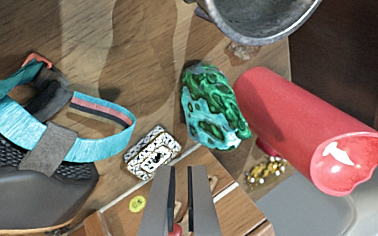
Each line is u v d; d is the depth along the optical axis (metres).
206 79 0.278
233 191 0.322
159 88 0.311
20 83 0.219
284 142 0.296
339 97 0.553
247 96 0.343
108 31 0.252
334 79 0.537
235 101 0.266
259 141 0.447
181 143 0.374
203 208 0.102
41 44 0.231
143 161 0.322
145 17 0.263
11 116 0.178
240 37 0.137
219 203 0.317
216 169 0.350
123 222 0.337
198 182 0.118
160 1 0.262
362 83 0.482
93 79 0.269
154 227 0.092
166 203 0.105
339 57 0.495
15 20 0.214
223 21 0.128
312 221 0.623
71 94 0.242
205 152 0.374
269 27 0.152
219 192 0.328
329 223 0.591
